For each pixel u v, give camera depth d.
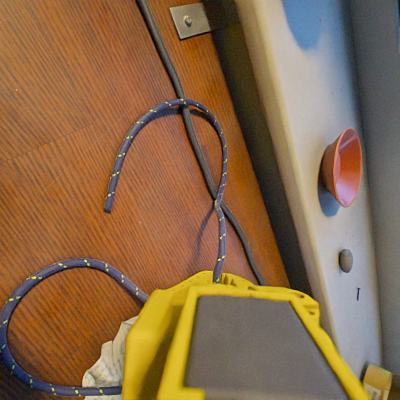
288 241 0.377
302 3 0.236
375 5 0.300
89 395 0.159
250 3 0.196
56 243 0.161
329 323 0.359
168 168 0.216
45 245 0.157
